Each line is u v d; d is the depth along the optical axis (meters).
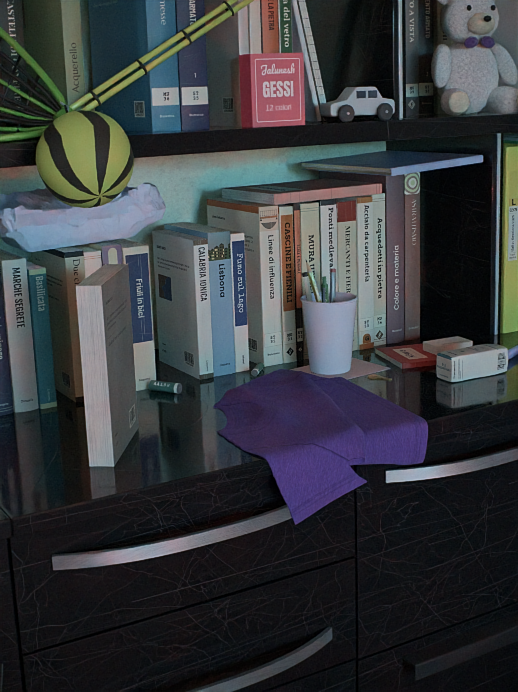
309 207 1.641
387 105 1.565
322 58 1.755
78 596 1.178
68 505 1.130
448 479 1.432
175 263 1.608
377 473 1.366
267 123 1.479
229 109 1.543
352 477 1.291
